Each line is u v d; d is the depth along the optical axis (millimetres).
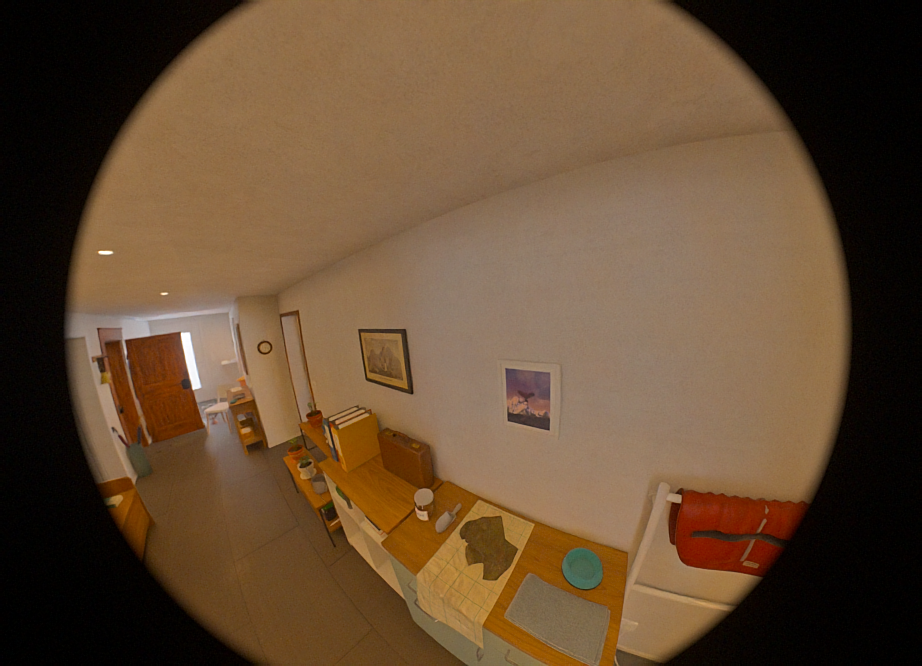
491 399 928
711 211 421
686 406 518
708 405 481
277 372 2943
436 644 806
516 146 504
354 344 1583
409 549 767
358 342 1541
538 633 425
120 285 920
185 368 2975
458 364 1009
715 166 390
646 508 596
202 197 472
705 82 234
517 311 803
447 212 917
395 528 905
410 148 487
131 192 325
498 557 701
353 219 873
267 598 937
